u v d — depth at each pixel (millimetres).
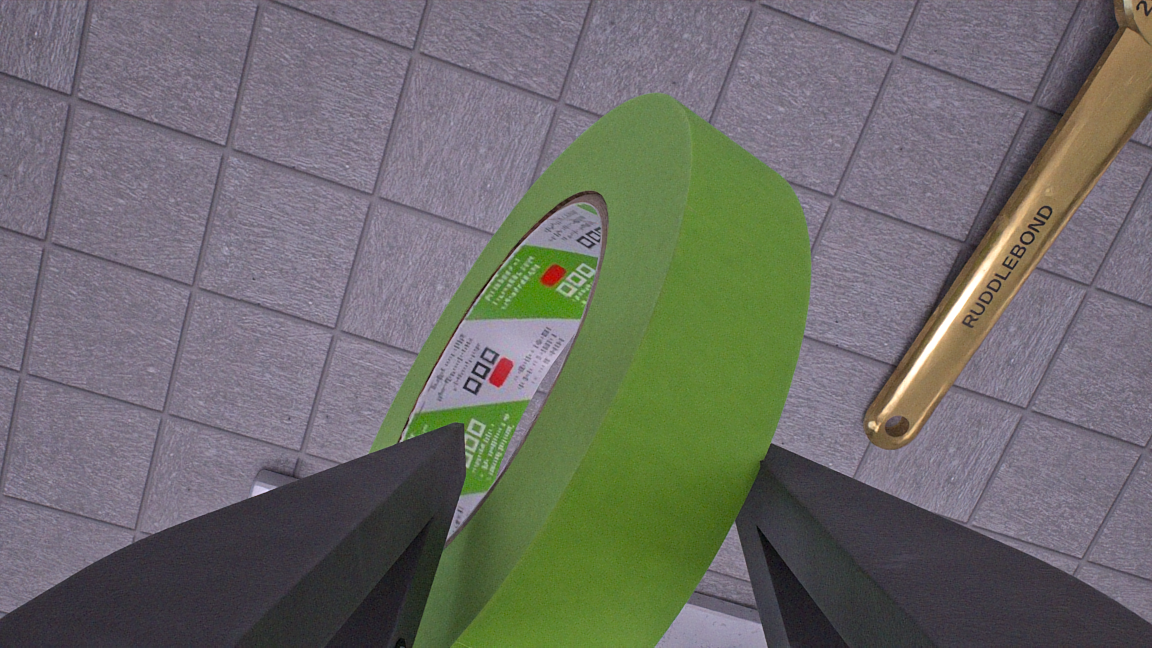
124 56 399
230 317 435
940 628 76
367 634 114
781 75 410
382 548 107
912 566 89
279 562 87
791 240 141
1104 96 393
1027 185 409
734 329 126
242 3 394
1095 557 488
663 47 405
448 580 134
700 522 122
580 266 202
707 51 406
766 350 128
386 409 451
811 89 412
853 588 91
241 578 83
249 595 80
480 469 210
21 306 430
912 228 432
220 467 457
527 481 127
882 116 417
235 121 409
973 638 74
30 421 447
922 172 425
